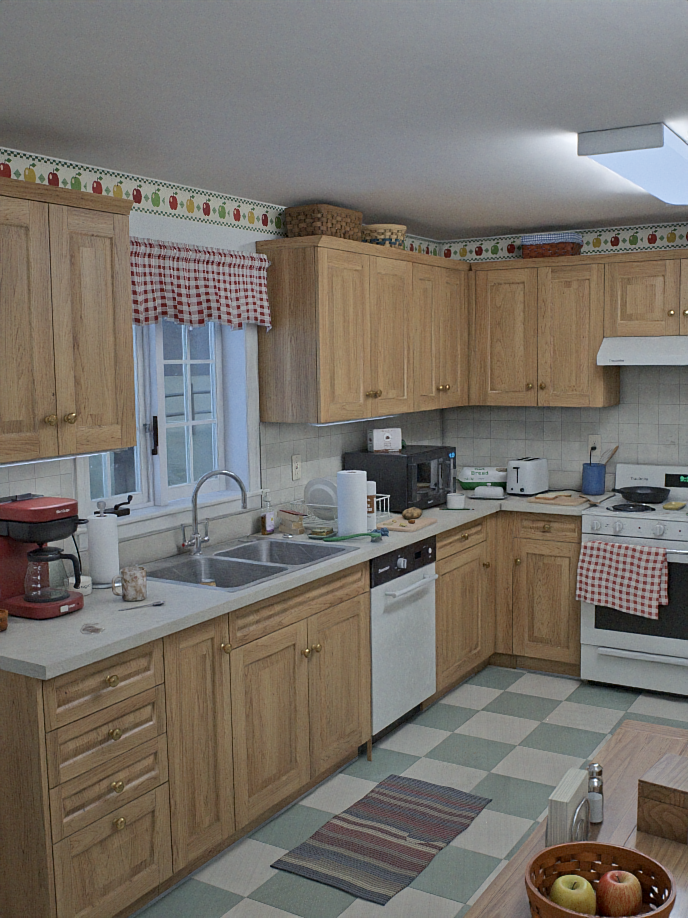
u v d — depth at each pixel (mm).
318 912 2877
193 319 3691
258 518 4206
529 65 2237
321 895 2970
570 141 3051
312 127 2824
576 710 4498
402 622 4140
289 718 3433
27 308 2712
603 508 4796
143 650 2765
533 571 4940
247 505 3836
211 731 3058
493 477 5411
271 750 3343
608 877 1557
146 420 3768
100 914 2651
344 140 3002
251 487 4172
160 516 3663
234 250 3892
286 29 1968
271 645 3317
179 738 2916
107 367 2981
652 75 2322
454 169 3498
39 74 2238
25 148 3018
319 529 4069
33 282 2716
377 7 1849
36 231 2717
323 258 4011
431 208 4424
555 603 4892
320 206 4092
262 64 2203
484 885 3011
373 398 4422
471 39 2047
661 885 1554
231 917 2856
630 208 4483
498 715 4457
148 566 3543
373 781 3781
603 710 4491
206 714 3026
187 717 2953
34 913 2529
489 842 3283
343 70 2261
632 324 4828
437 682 4488
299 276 4034
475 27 1971
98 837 2635
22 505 2829
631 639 4630
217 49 2088
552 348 5066
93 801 2625
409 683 4222
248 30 1969
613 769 2126
